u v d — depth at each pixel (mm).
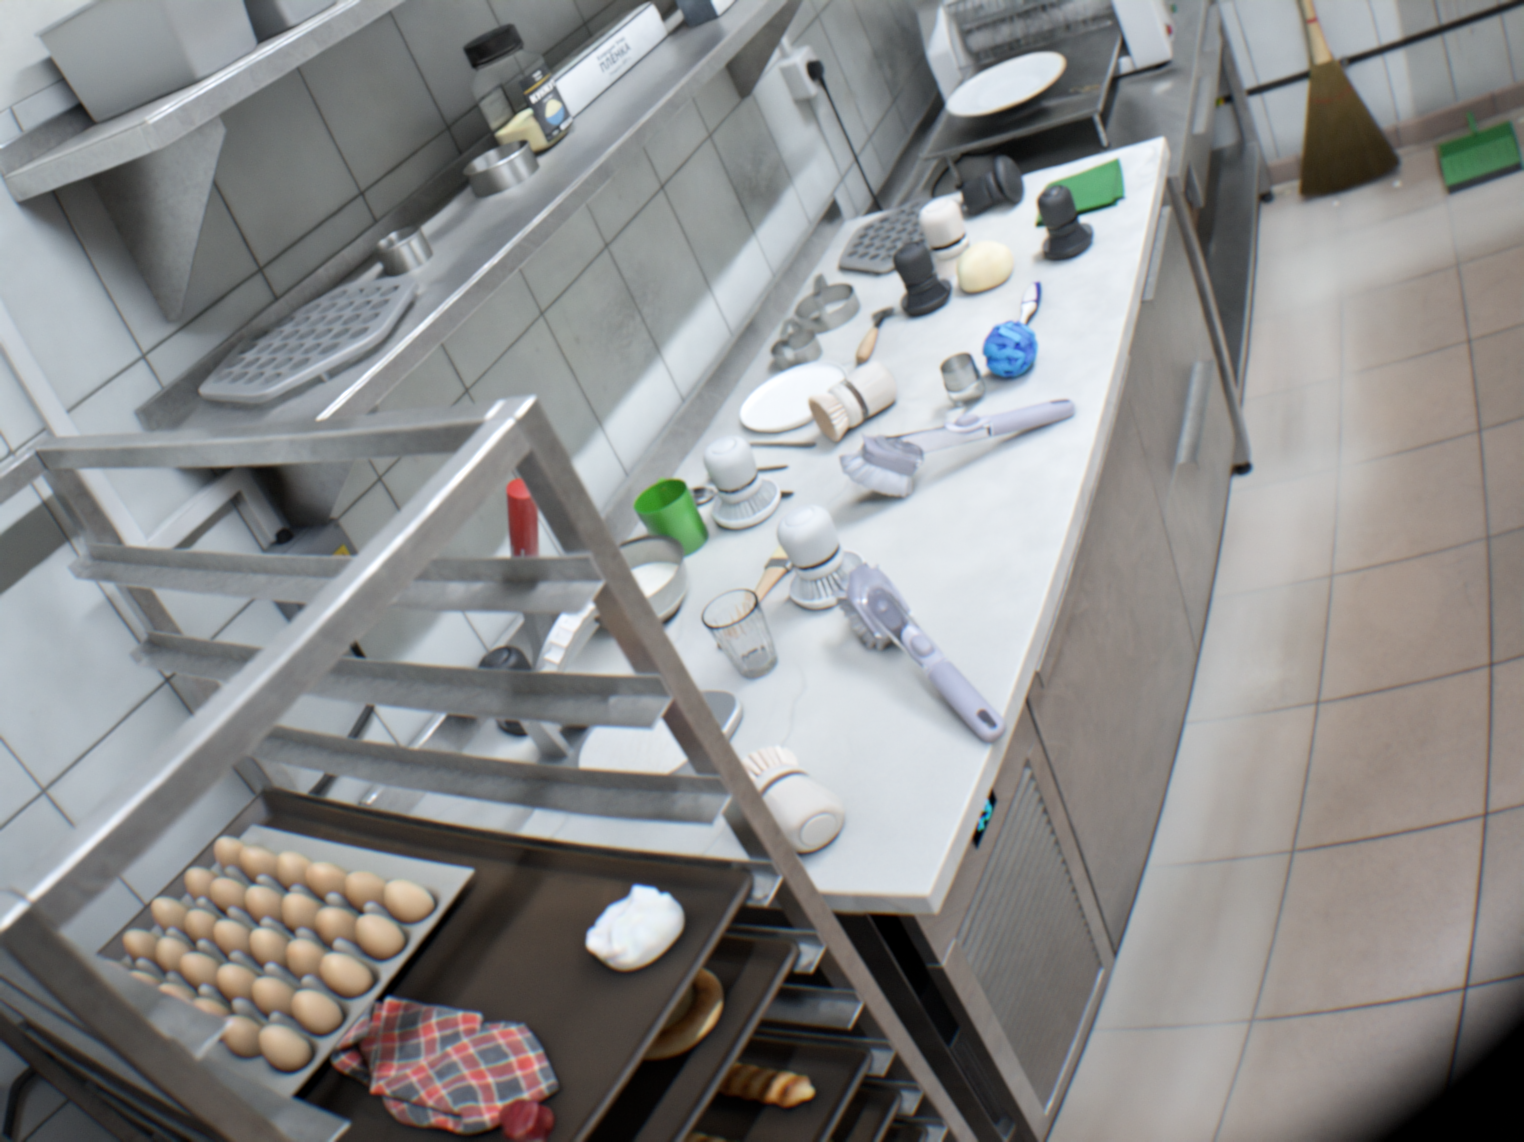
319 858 1004
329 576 926
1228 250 2849
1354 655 1668
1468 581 1633
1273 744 1601
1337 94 3074
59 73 1357
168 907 942
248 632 1305
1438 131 3036
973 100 2734
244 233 1488
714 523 1733
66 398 1241
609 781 857
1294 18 3200
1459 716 1381
